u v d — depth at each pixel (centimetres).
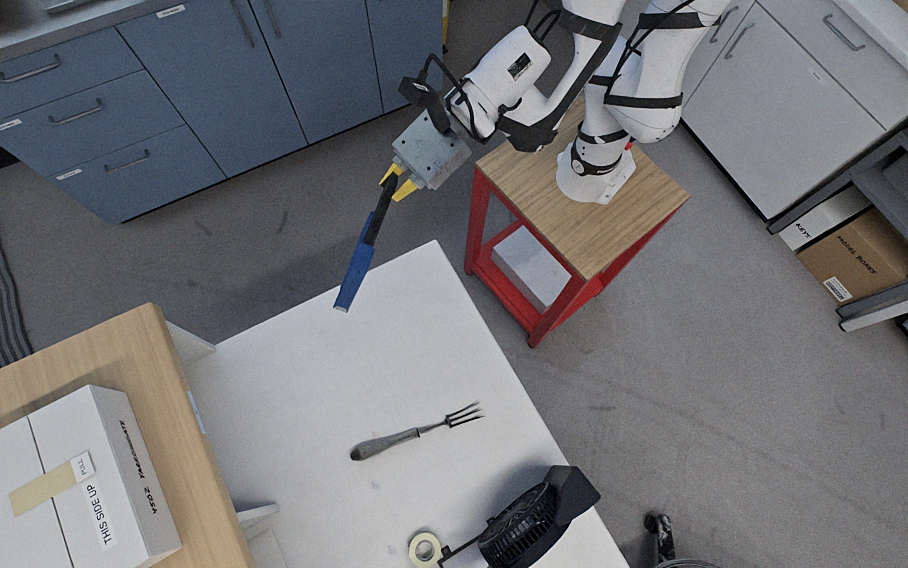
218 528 64.4
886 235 180.8
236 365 95.6
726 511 173.4
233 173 200.2
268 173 214.2
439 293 102.5
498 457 91.6
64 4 123.8
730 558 168.2
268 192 210.9
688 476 177.0
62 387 69.8
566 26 74.3
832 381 191.4
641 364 190.8
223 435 91.0
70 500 57.9
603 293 200.6
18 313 187.2
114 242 200.1
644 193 127.9
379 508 87.7
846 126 159.5
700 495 174.9
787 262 208.8
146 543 57.0
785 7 159.5
